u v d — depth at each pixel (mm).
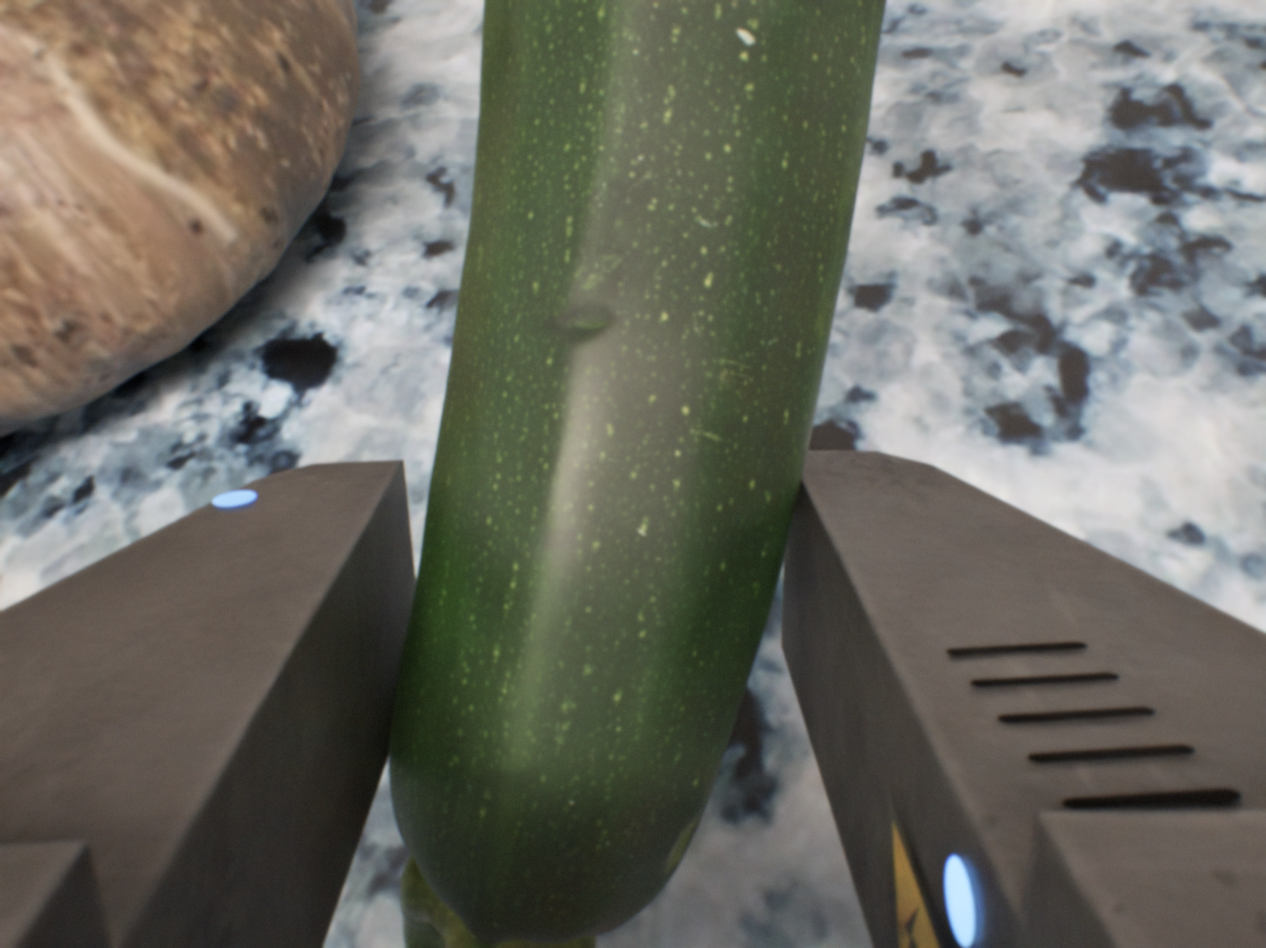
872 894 81
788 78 96
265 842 70
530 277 96
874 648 78
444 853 98
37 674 74
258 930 68
